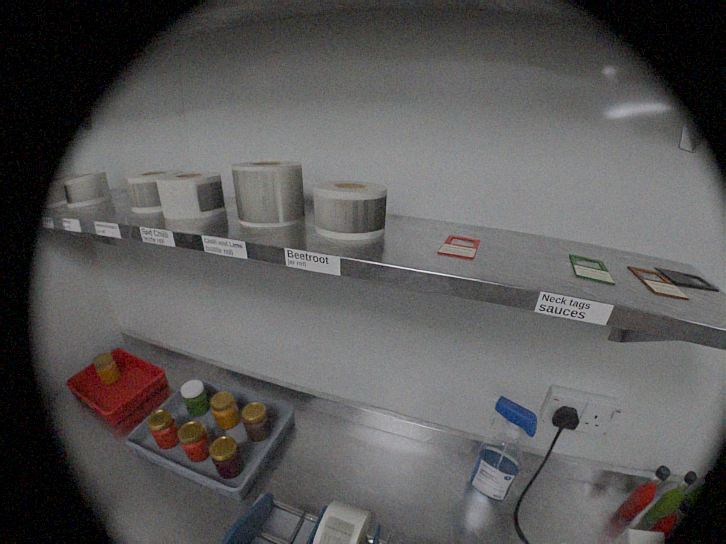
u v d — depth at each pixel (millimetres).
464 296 345
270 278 725
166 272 828
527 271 361
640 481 661
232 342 877
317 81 496
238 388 925
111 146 683
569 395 604
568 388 625
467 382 698
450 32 411
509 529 614
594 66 377
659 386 565
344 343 752
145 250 814
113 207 560
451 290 346
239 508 620
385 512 641
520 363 636
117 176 722
